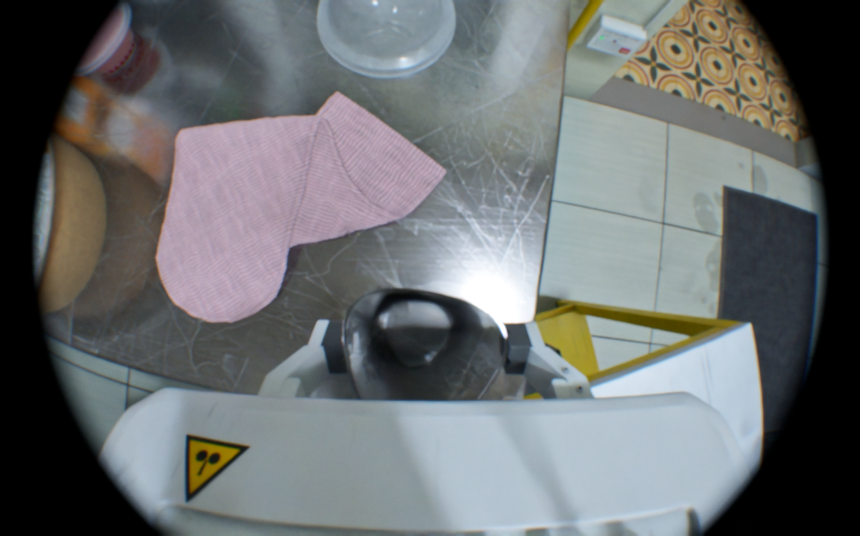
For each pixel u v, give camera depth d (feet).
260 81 0.746
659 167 3.633
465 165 0.760
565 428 0.325
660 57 3.774
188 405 0.333
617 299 3.461
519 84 0.787
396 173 0.737
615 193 3.565
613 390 1.308
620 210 3.552
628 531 0.239
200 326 0.690
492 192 0.759
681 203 3.613
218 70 0.742
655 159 3.638
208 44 0.746
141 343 0.677
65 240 0.562
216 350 0.688
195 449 0.293
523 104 0.783
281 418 0.329
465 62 0.782
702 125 3.730
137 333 0.678
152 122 0.721
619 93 3.681
